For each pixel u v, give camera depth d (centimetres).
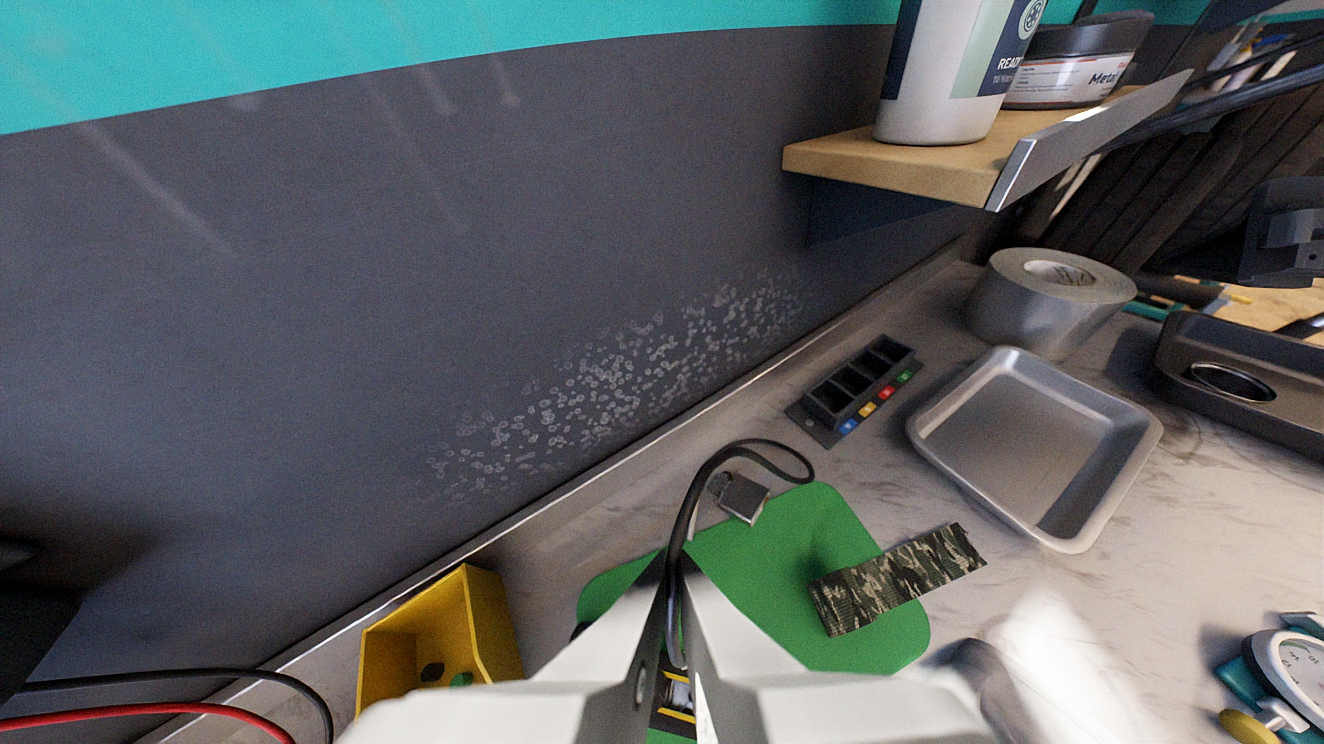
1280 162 71.2
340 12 7.8
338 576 18.1
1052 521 21.5
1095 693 15.5
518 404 19.0
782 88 17.0
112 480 10.0
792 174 21.2
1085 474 23.5
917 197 17.4
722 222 20.2
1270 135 72.2
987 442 27.1
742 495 25.9
